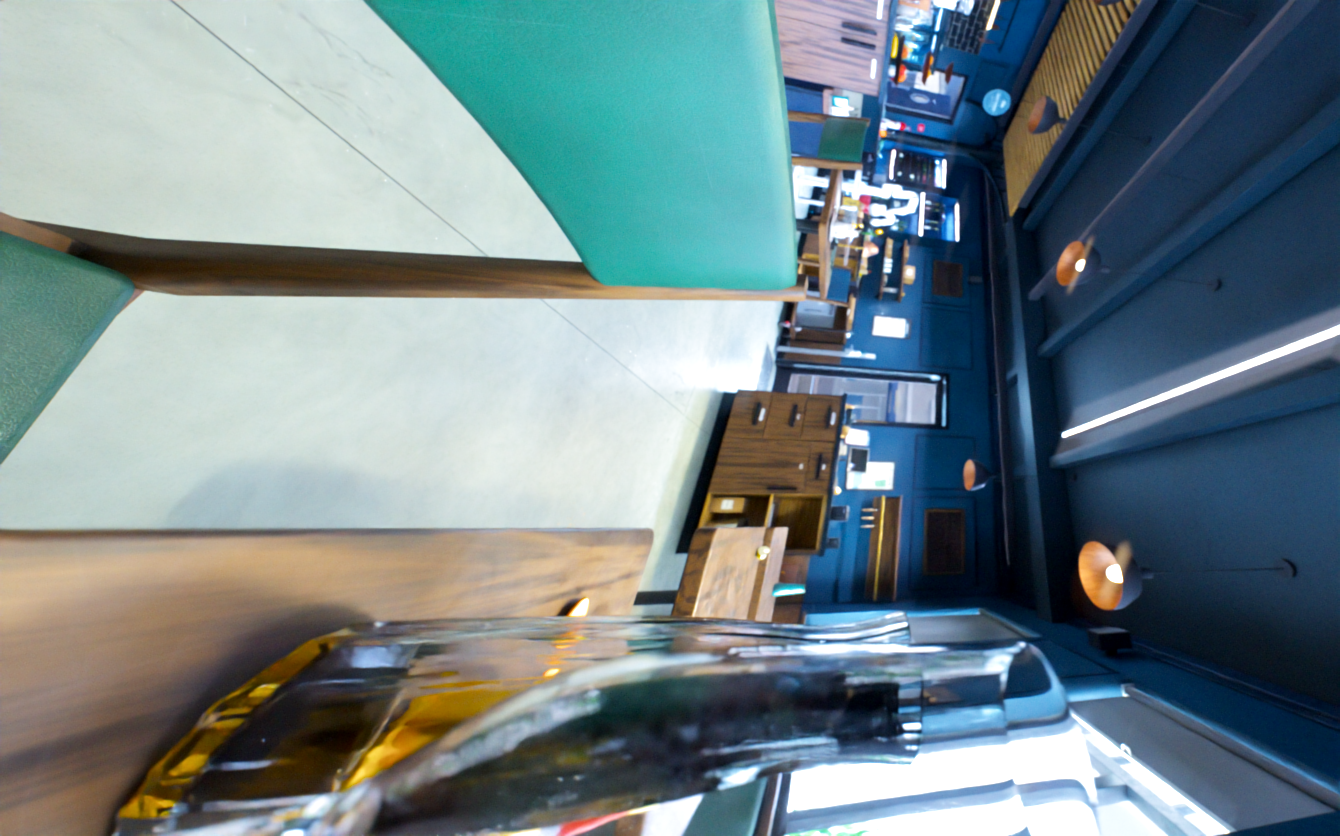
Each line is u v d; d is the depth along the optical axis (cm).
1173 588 287.9
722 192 32.3
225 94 65.2
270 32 68.9
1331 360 213.8
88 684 10.7
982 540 542.7
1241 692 213.5
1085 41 449.1
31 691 9.9
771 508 327.2
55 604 10.1
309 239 77.5
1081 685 227.3
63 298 26.9
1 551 9.3
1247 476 248.2
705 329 294.0
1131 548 332.1
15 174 50.1
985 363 676.0
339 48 77.8
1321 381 201.1
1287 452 228.2
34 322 26.0
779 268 41.0
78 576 10.3
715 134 27.6
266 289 34.1
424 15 19.7
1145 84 402.0
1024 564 500.0
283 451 78.2
